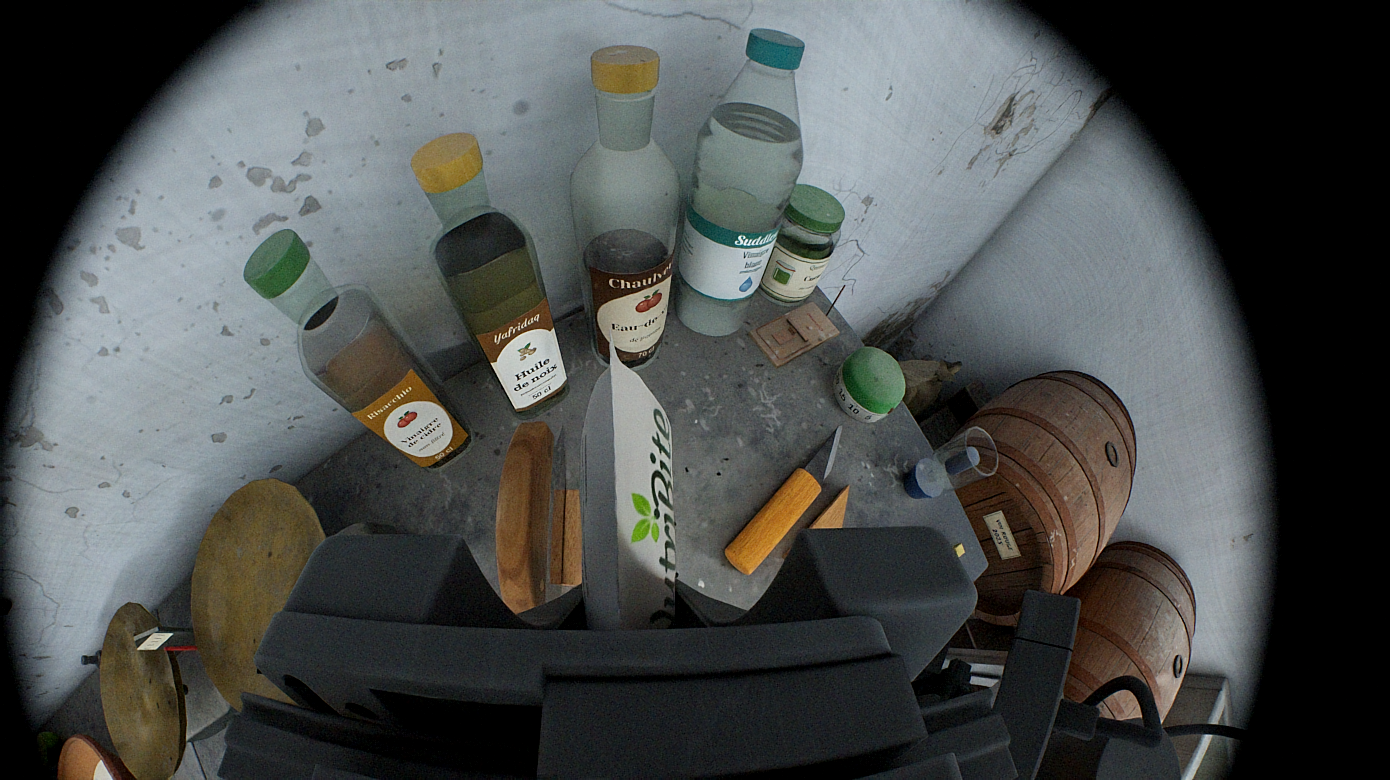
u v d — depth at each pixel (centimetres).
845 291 67.8
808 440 39.4
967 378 100.2
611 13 13.8
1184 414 40.6
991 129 31.4
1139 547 55.8
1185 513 45.9
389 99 13.5
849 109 26.1
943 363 80.6
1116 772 8.2
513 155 21.5
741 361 40.8
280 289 14.1
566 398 39.7
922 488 35.7
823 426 39.7
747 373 40.6
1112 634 46.7
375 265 23.6
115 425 16.3
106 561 23.1
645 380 40.2
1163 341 39.8
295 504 25.3
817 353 41.4
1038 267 60.4
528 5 11.9
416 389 26.3
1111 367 54.3
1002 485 51.3
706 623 8.6
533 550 24.5
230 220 13.4
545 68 16.2
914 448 39.7
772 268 37.8
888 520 38.1
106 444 16.4
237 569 24.8
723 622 7.5
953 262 74.8
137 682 22.0
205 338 18.1
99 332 11.3
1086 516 44.4
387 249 23.0
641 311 31.0
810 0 14.7
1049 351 69.1
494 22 12.1
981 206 52.1
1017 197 52.4
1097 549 46.2
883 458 39.3
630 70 13.0
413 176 19.1
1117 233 38.7
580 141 22.8
